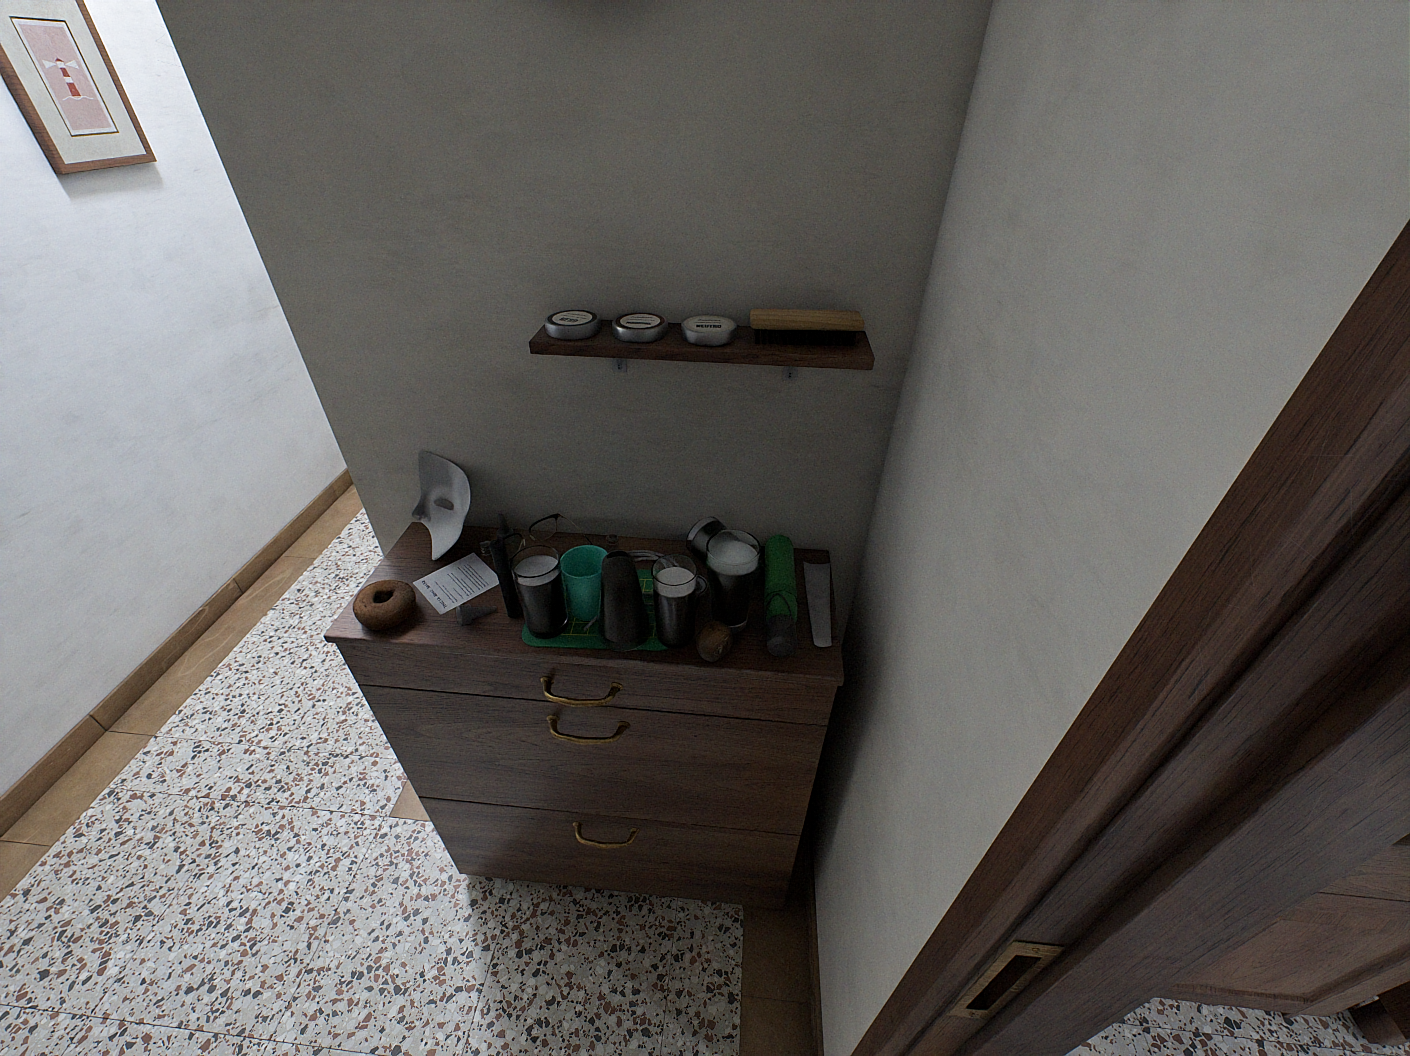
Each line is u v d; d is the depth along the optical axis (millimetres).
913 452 812
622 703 954
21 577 1548
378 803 1613
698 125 719
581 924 1392
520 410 980
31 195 1516
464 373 949
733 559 860
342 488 2753
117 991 1283
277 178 800
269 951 1344
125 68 1717
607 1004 1274
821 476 1002
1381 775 277
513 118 733
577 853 1306
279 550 2399
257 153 784
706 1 650
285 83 733
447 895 1437
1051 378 454
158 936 1364
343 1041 1222
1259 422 268
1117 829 351
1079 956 444
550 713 991
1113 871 381
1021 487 491
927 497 738
